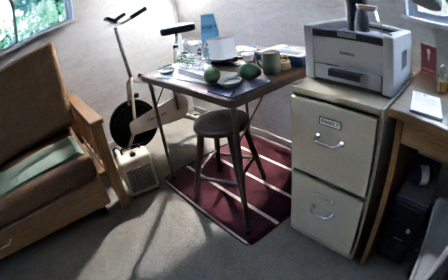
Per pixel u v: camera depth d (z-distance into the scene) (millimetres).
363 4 887
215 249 1299
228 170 1855
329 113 904
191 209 1578
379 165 864
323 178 1038
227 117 1487
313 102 939
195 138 2326
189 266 1221
